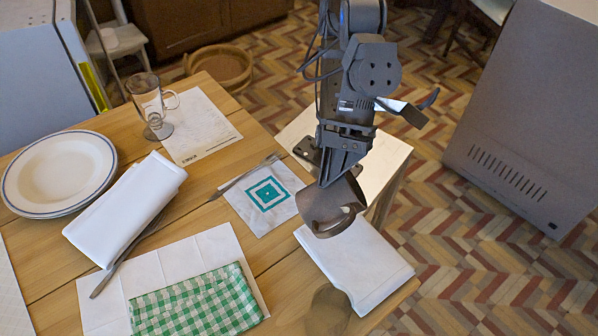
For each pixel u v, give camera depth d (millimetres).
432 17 2543
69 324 638
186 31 2205
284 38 2541
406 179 1821
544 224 1608
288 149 1057
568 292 1486
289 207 803
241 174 854
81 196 771
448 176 1842
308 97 2170
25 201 758
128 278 693
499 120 1515
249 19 2433
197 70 2276
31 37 1041
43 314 646
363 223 761
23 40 1039
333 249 721
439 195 1769
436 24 2519
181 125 945
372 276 691
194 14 2169
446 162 1844
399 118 2088
